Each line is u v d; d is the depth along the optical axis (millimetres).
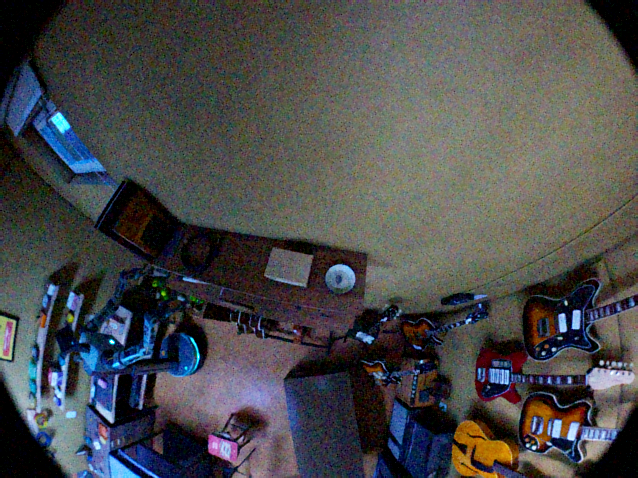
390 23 138
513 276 688
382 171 354
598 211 226
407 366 1673
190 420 1398
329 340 1985
